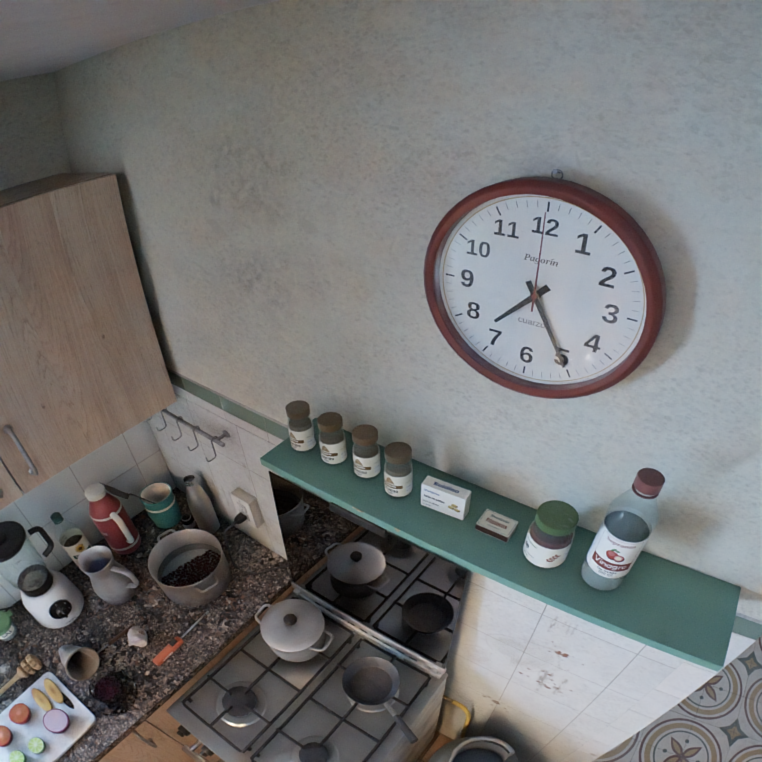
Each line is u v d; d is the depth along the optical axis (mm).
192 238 888
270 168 694
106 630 1205
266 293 850
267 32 564
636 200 457
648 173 436
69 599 1193
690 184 419
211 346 1049
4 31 381
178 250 935
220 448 1289
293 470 834
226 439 1237
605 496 677
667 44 358
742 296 445
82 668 1089
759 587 599
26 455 866
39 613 1123
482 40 445
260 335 925
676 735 1631
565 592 631
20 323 817
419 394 774
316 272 757
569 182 466
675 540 645
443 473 832
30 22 380
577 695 1006
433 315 626
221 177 760
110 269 948
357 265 705
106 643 1169
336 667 1190
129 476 1517
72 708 986
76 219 841
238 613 1297
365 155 599
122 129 839
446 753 1272
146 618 1255
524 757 1433
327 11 507
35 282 817
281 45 566
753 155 372
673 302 491
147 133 804
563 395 582
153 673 1113
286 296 825
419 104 523
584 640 875
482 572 674
